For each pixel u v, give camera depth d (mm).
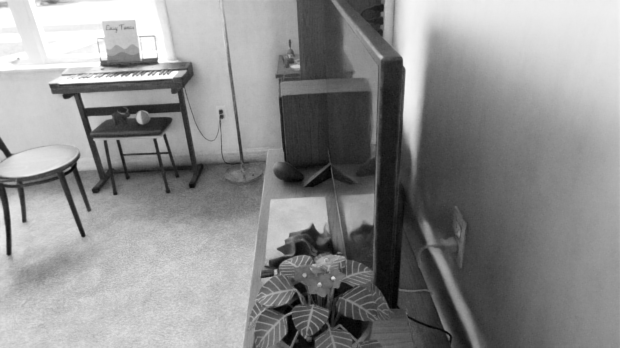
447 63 936
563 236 543
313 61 1630
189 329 1805
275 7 2737
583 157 495
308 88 1501
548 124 563
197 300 1954
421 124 1169
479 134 786
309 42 1596
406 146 1355
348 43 708
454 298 974
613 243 454
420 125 1180
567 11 511
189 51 2841
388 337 533
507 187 687
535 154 598
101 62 2758
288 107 1466
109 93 2949
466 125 846
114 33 2715
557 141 545
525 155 626
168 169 3112
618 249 447
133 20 2704
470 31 802
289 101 1457
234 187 2880
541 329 608
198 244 2330
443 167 1001
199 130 3036
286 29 2803
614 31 437
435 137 1050
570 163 520
